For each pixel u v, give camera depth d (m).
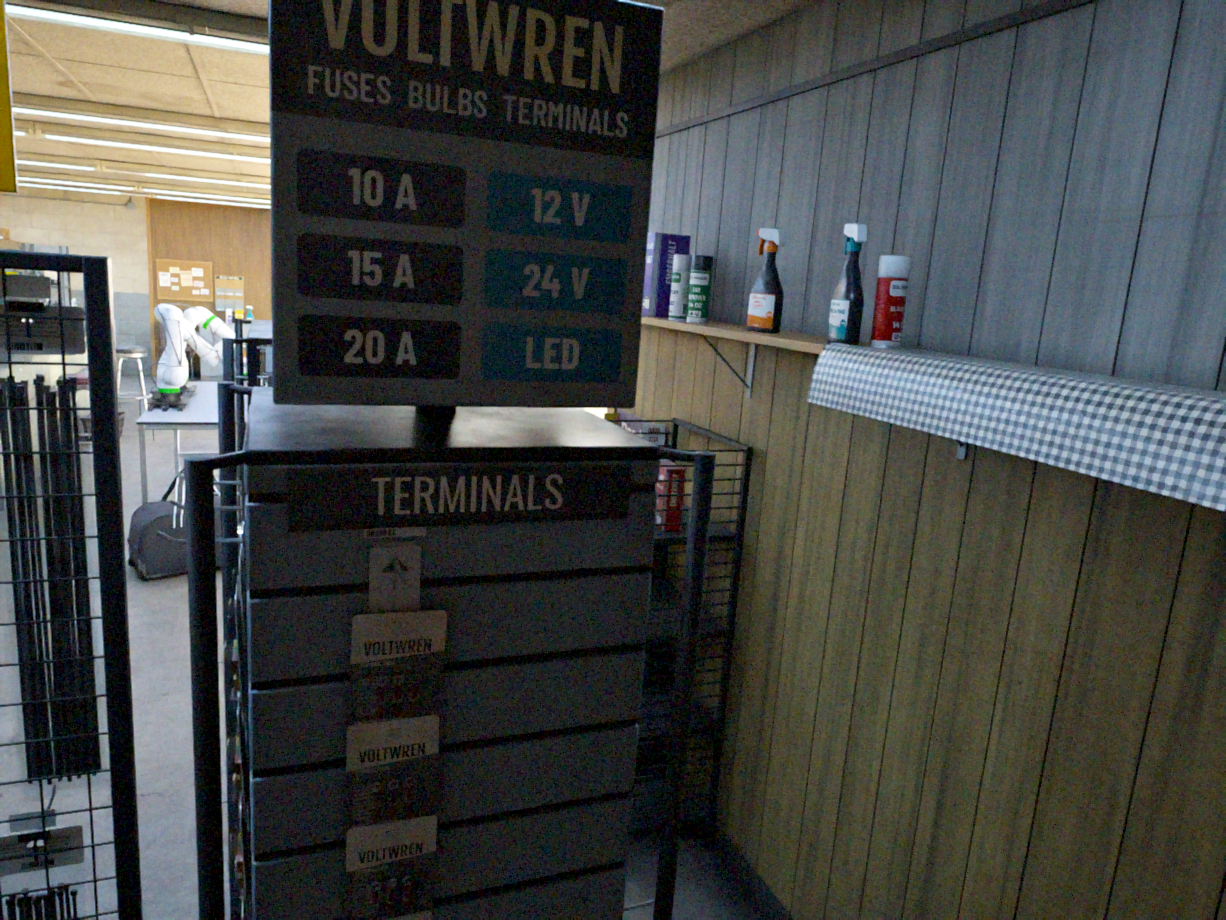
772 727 2.547
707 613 2.872
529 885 0.801
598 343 0.729
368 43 0.616
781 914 2.494
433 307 0.672
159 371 5.748
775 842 2.536
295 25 0.596
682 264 2.606
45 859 1.059
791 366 2.431
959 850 1.852
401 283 0.659
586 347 0.726
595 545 0.747
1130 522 1.474
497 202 0.673
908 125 1.976
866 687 2.138
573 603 0.751
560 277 0.705
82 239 12.081
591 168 0.695
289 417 0.763
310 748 0.691
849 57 2.173
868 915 2.140
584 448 0.724
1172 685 1.408
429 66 0.634
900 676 2.021
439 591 0.703
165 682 3.728
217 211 12.622
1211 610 1.348
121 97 4.528
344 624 0.680
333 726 0.694
